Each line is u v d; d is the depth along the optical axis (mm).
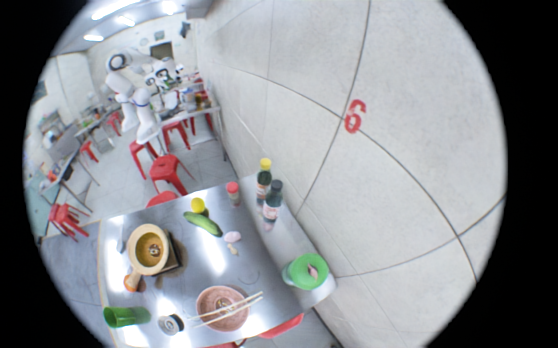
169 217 473
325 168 323
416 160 127
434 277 72
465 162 53
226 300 290
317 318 620
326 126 281
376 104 164
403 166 151
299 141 386
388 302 158
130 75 3159
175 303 250
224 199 563
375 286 209
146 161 1685
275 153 543
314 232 444
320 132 303
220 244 431
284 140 456
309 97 294
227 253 411
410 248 138
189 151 1883
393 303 142
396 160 161
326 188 338
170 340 137
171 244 385
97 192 1141
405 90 112
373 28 102
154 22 2275
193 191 1423
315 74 251
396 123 144
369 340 166
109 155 1719
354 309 280
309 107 306
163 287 278
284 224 503
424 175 118
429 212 110
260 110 545
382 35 98
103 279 463
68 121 1245
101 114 1515
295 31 233
